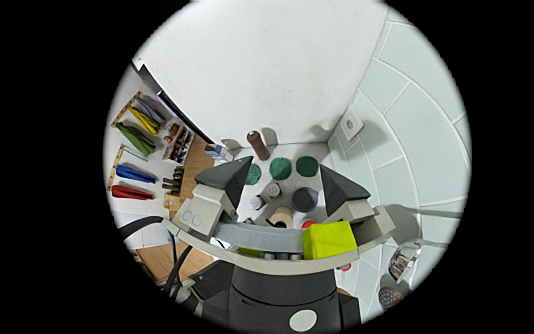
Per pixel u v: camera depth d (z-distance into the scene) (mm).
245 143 425
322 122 333
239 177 68
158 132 810
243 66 136
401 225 77
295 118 310
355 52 99
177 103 150
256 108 255
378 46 61
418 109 53
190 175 1272
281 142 448
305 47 110
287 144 454
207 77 131
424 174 55
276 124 331
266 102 240
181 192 1116
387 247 85
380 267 70
